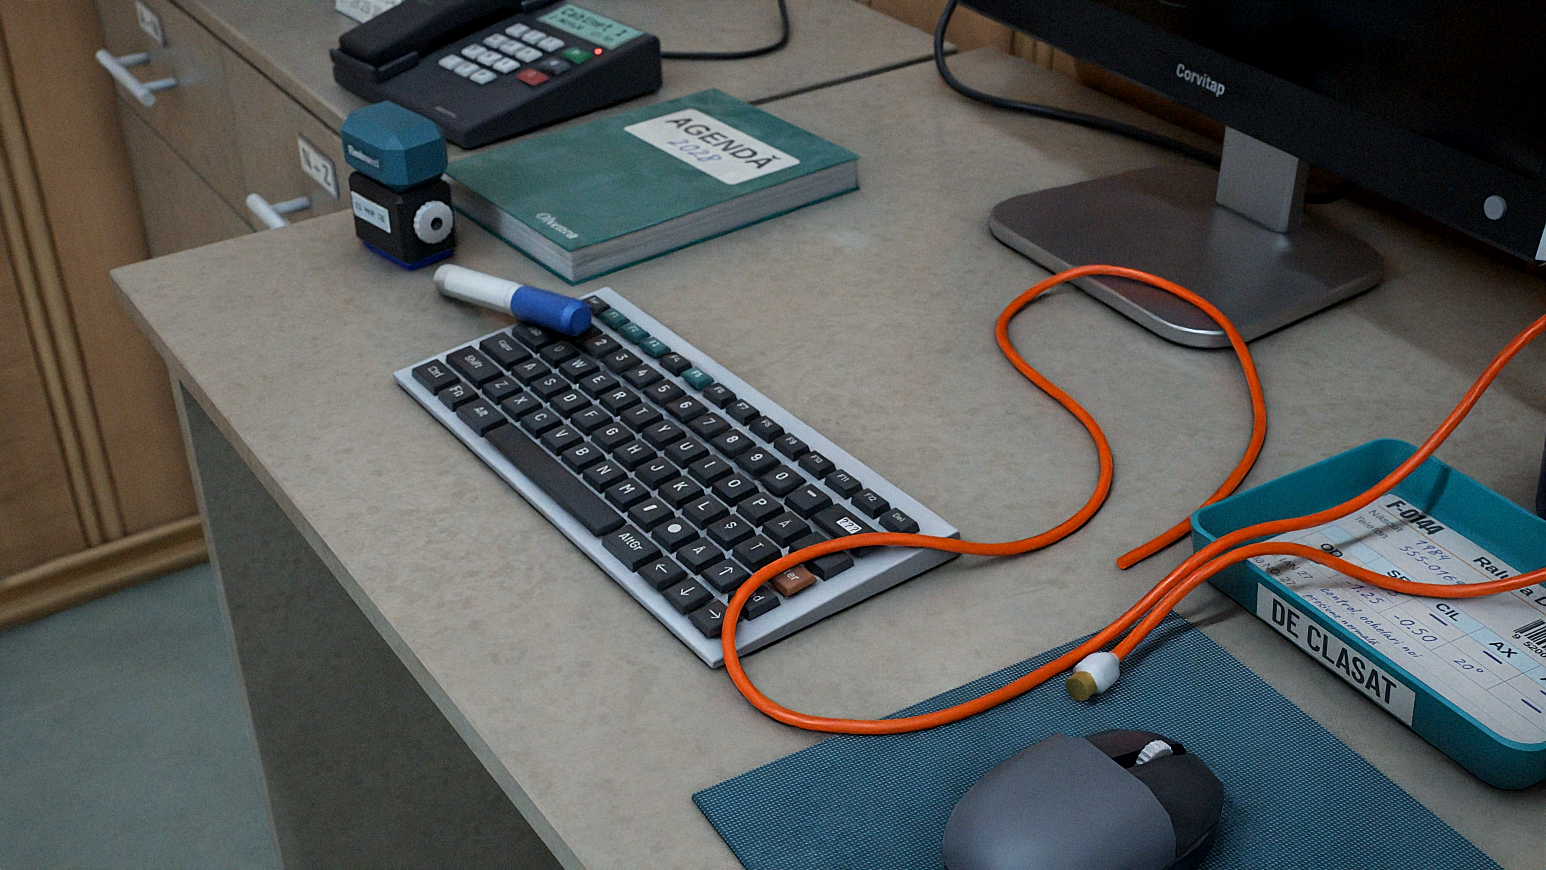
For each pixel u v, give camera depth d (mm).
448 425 832
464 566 743
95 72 1725
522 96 1144
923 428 835
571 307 856
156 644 1896
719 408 824
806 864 591
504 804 1323
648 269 981
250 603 1113
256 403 859
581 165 1052
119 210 1800
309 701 1175
